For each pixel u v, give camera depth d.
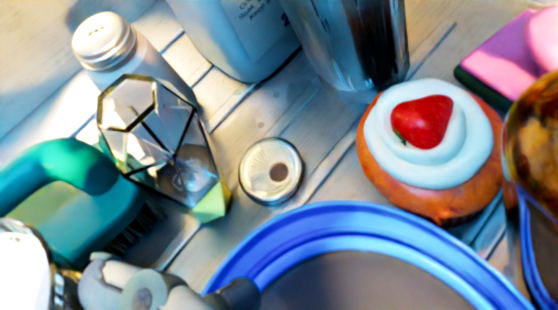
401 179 0.271
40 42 0.451
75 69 0.484
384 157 0.277
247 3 0.354
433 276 0.288
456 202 0.264
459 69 0.351
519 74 0.328
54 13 0.450
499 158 0.270
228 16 0.347
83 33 0.347
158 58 0.369
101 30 0.343
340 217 0.305
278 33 0.390
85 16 0.470
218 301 0.199
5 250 0.240
